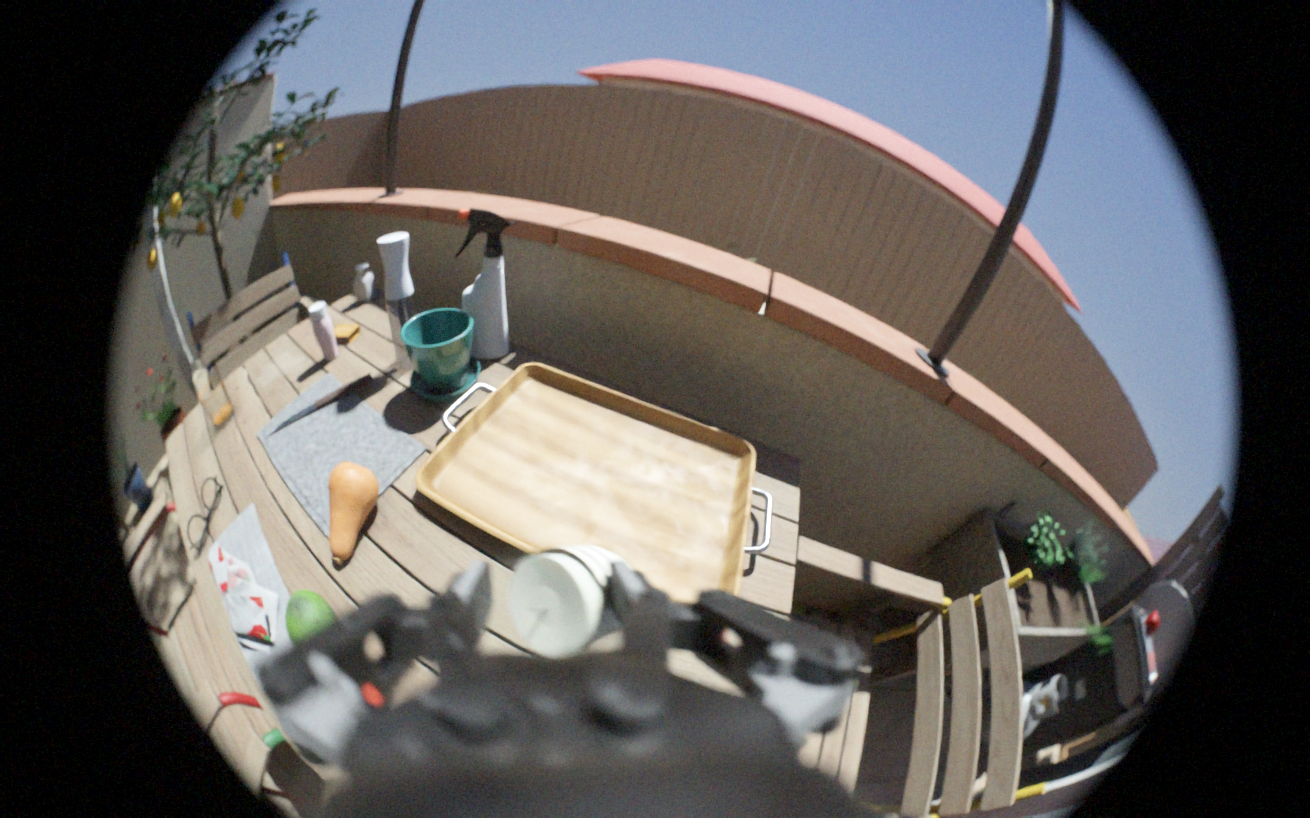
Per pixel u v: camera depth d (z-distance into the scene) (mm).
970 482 582
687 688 52
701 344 610
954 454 561
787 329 543
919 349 558
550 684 50
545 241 557
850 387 565
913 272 2366
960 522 655
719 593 100
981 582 496
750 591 373
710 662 86
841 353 535
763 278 573
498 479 394
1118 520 412
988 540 533
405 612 67
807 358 562
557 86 2158
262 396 313
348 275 803
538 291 641
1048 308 1871
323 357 436
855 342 504
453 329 480
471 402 480
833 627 616
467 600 84
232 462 210
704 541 409
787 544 438
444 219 575
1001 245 353
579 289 613
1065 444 2434
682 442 532
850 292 2693
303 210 677
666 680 51
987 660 413
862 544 803
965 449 545
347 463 271
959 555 609
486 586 107
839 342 514
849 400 581
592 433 497
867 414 584
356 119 2006
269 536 196
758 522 456
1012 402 2567
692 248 606
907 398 536
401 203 572
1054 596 432
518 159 2722
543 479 415
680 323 597
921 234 2152
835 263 2591
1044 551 405
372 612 55
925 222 2073
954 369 588
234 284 664
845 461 663
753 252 2774
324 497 274
